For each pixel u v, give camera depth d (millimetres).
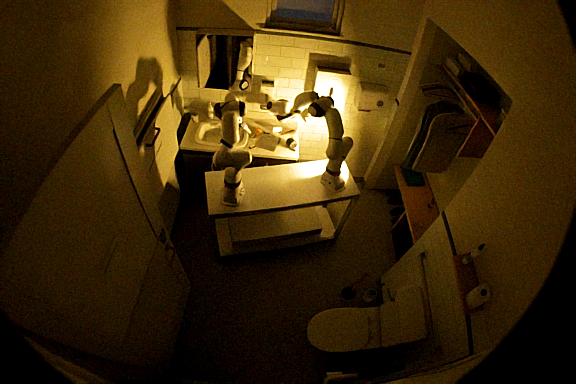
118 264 1028
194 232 2713
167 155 2096
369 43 2254
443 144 2139
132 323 1089
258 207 2030
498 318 754
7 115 642
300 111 2166
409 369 1268
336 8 2161
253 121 2767
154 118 1803
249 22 2224
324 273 2446
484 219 1141
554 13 632
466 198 1351
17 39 633
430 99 2427
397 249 2606
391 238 2742
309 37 2261
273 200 2086
